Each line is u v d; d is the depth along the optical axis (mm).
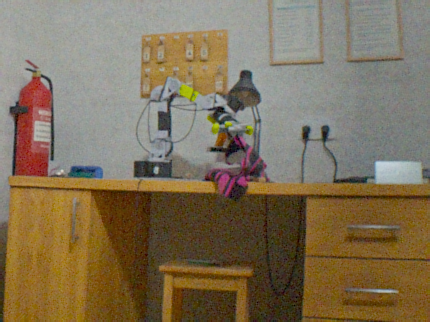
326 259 2061
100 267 2579
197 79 3037
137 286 2904
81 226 2520
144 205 2991
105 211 2630
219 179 2226
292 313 2679
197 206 2965
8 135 3075
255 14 2959
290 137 2802
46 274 2562
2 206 3012
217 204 2920
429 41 2558
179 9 3148
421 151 2517
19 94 3104
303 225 2717
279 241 2758
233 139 2378
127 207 2822
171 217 3017
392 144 2581
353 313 1989
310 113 2774
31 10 3288
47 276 2559
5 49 3076
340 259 2039
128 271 2819
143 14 3238
